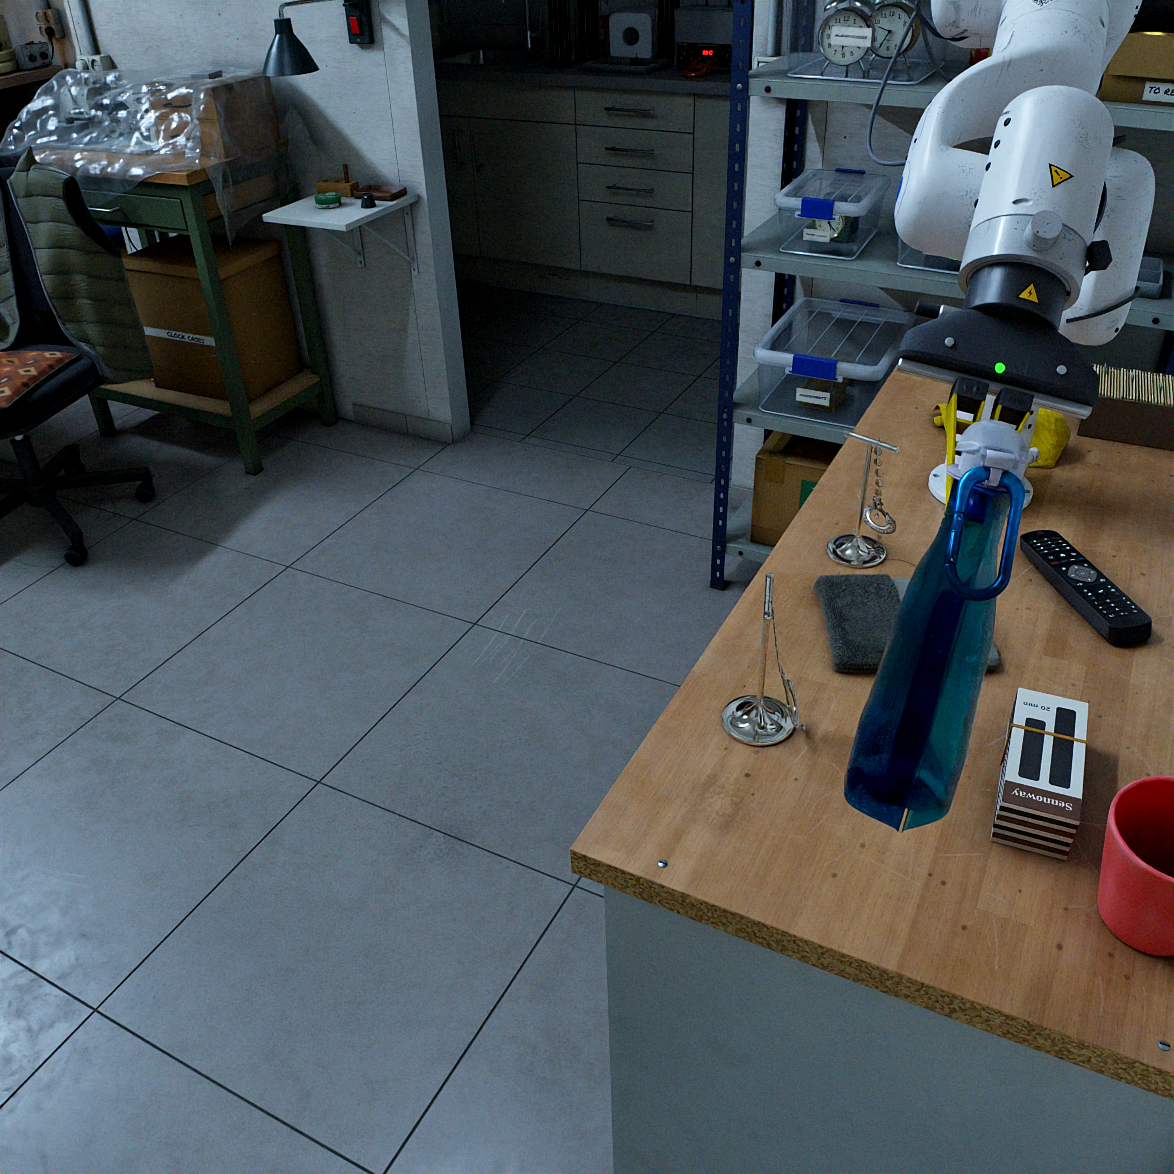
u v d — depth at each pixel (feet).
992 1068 2.497
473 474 10.456
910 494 4.223
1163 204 6.817
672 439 10.953
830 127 7.572
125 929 6.042
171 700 7.738
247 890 6.266
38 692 7.854
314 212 9.133
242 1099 5.174
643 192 13.038
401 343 10.617
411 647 8.185
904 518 4.073
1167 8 5.831
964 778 2.925
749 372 8.967
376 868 6.386
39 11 13.877
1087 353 7.571
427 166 9.425
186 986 5.719
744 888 2.639
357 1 8.696
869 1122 2.865
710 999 2.897
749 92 6.457
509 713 7.522
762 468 8.017
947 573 1.763
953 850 2.715
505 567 9.069
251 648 8.232
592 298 14.447
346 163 9.740
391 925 6.035
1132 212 3.239
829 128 7.579
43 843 6.601
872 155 2.973
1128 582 3.677
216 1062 5.338
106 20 10.136
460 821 6.687
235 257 10.025
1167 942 2.363
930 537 3.955
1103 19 2.527
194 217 9.066
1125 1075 2.251
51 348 9.467
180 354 10.567
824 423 7.529
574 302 14.435
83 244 8.970
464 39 15.031
